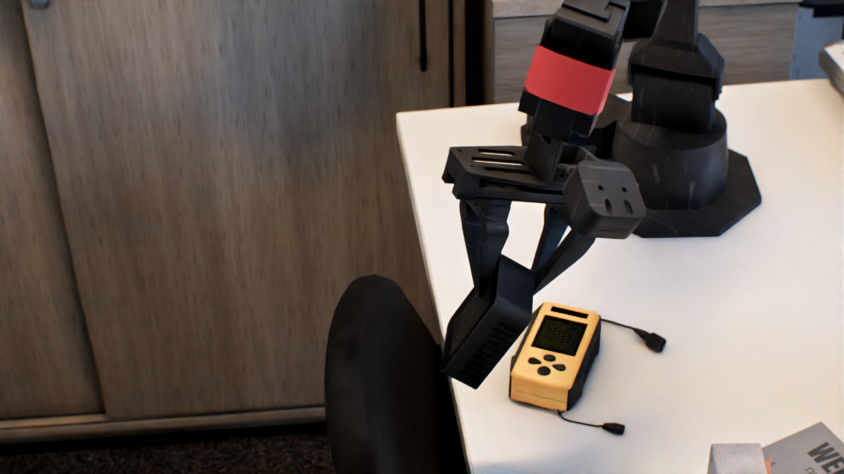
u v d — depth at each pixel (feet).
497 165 3.172
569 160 3.109
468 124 5.269
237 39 6.050
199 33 6.014
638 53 4.546
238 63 6.119
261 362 7.130
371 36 6.108
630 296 4.348
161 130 6.277
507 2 5.761
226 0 5.935
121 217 6.529
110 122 6.225
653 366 4.062
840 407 3.880
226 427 7.431
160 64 6.082
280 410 7.311
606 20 3.060
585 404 3.933
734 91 5.440
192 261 6.718
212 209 6.555
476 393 3.987
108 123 6.227
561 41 3.085
